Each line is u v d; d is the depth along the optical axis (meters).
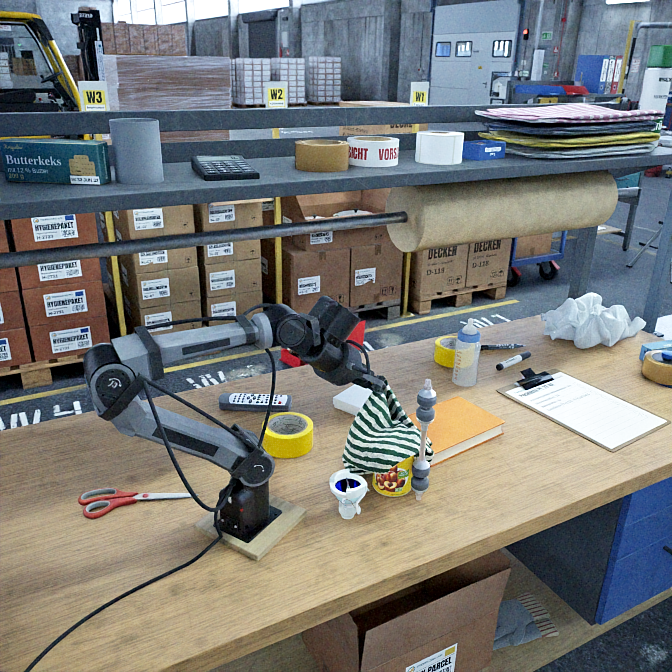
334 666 1.540
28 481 1.219
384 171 1.254
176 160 1.309
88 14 8.239
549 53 18.412
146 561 1.031
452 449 1.321
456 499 1.192
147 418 0.929
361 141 1.289
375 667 1.426
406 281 4.387
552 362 1.749
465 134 1.629
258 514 1.081
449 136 1.327
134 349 0.890
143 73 6.322
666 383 1.623
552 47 17.555
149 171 1.075
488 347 1.811
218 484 1.221
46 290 3.259
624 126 1.504
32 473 1.243
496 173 1.342
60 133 1.201
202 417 1.448
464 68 21.319
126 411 0.894
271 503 1.151
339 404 1.483
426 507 1.169
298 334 0.994
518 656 1.689
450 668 1.574
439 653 1.527
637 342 1.887
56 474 1.241
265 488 1.075
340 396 1.493
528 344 1.859
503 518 1.145
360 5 26.145
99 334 3.469
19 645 0.880
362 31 26.410
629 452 1.348
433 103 23.062
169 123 1.288
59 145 1.043
